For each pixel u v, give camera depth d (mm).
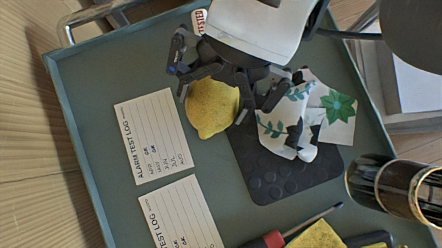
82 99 440
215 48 267
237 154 425
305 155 399
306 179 419
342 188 420
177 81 442
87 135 433
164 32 451
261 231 414
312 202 418
